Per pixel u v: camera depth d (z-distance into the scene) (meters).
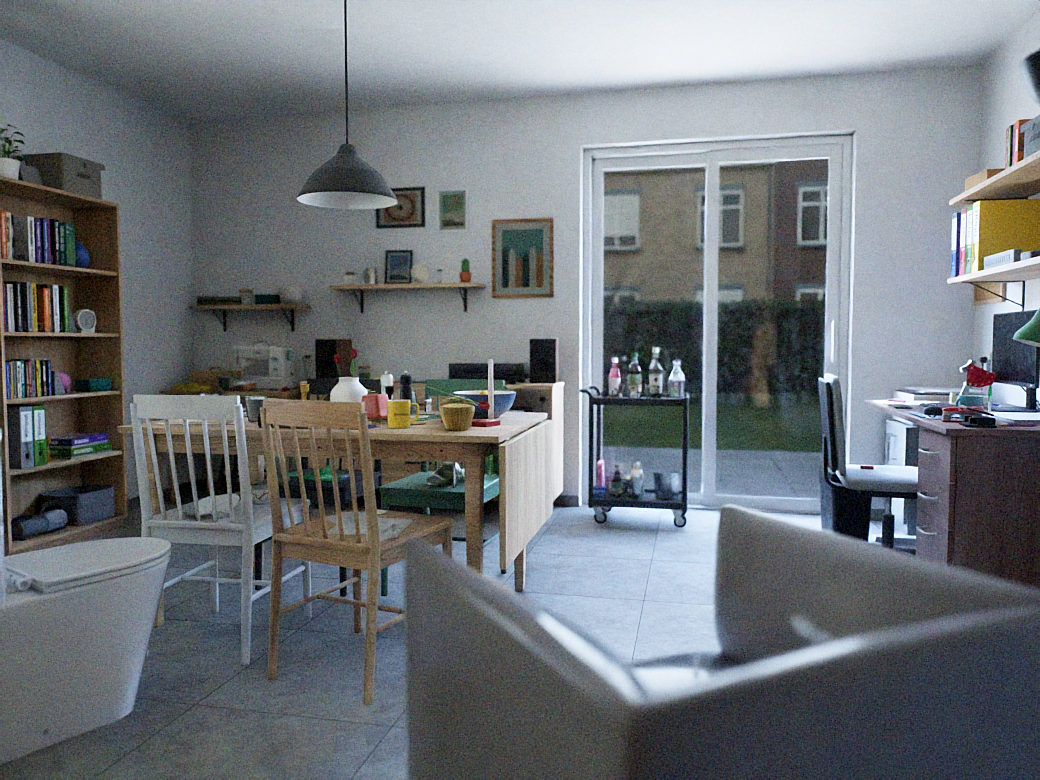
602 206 5.027
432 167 5.115
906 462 4.144
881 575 1.174
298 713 2.229
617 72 4.510
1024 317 3.321
